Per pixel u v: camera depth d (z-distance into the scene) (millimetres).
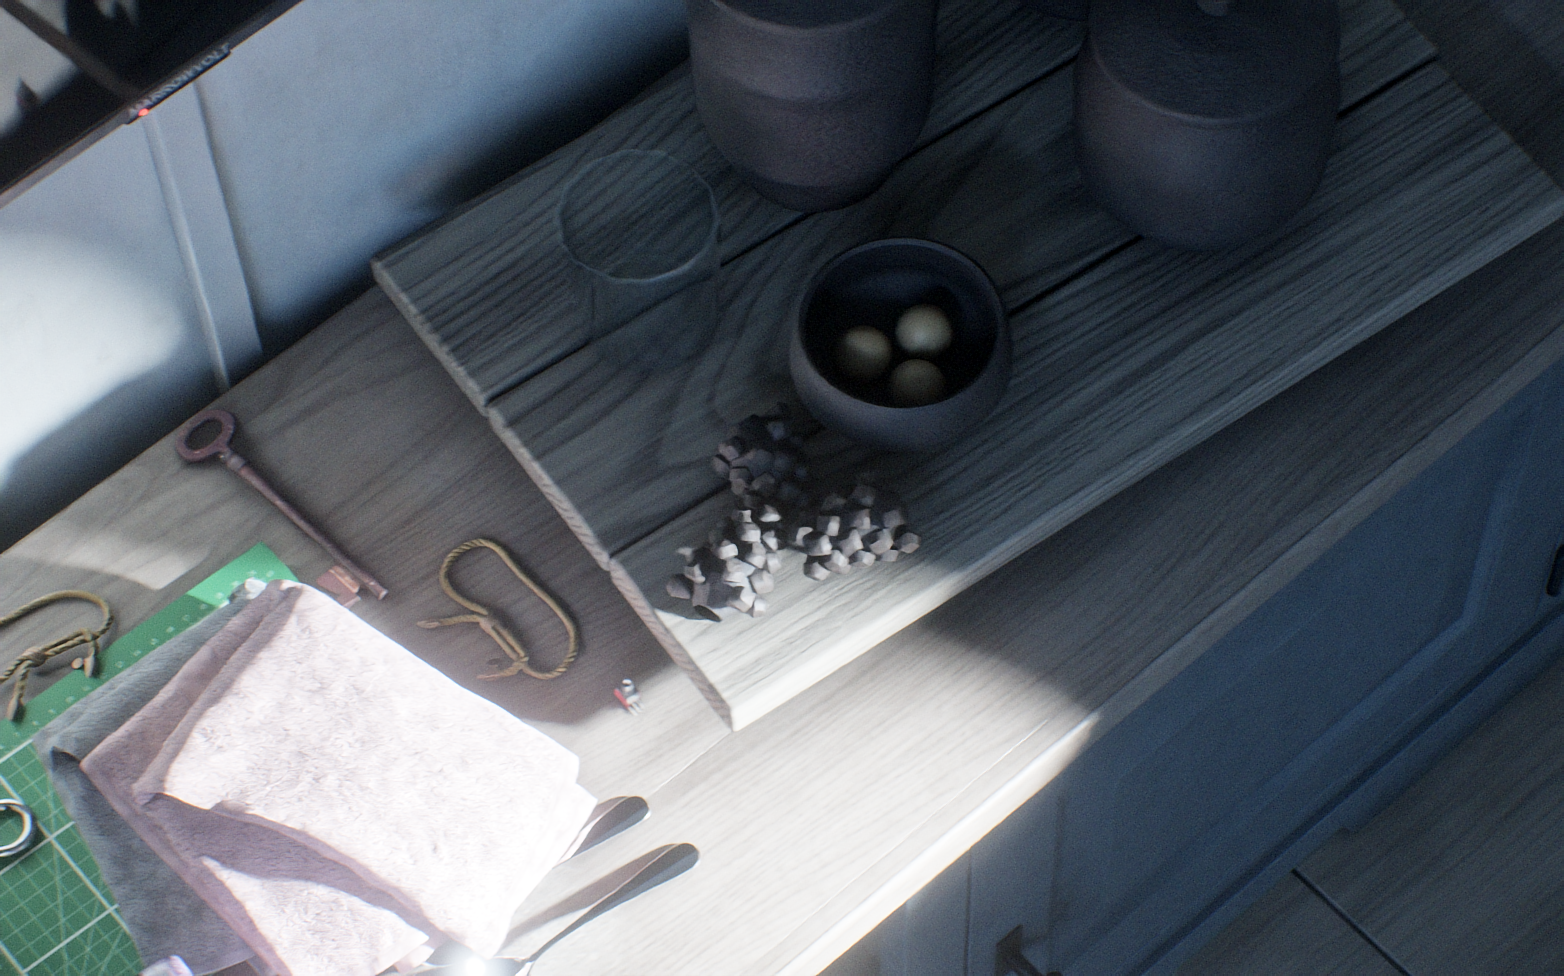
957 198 2057
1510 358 2055
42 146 1753
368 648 1912
